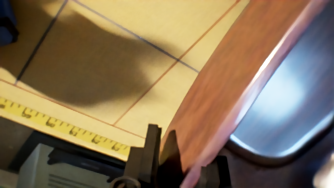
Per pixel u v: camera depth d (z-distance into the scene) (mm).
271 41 122
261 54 124
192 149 141
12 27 203
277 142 249
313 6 112
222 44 157
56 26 232
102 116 309
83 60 258
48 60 253
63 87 276
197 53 267
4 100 278
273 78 221
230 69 139
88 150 1771
